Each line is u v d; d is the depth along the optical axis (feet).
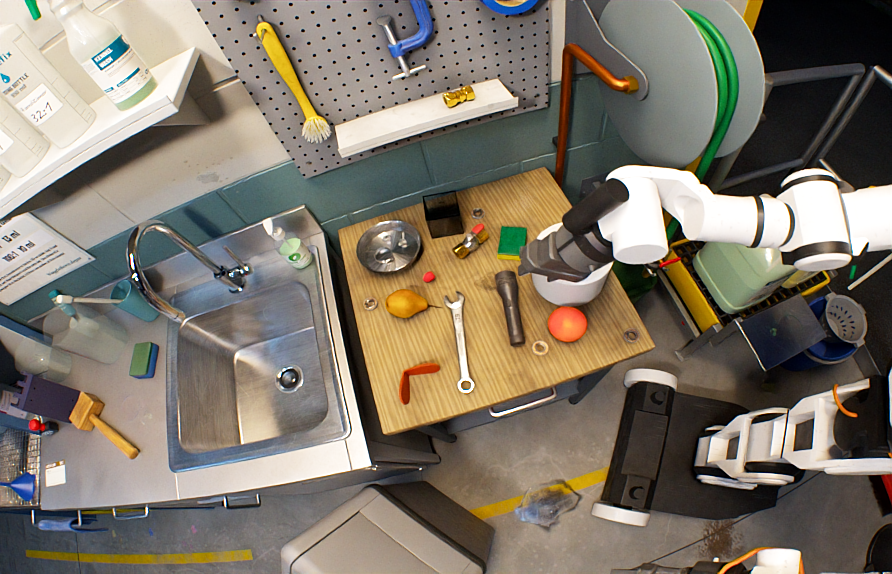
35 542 4.746
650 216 1.391
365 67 2.062
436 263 2.992
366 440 2.378
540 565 3.953
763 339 3.362
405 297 2.658
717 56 1.472
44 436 2.736
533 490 4.441
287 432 3.214
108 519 4.925
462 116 2.178
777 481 2.217
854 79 2.687
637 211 1.409
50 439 2.710
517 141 2.984
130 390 2.829
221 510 4.858
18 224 2.127
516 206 3.128
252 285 3.114
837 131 3.432
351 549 2.299
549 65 2.406
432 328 2.737
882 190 1.079
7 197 1.374
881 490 3.101
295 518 4.692
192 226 2.828
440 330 2.719
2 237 2.145
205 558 4.495
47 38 1.301
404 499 3.117
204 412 2.945
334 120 2.326
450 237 3.087
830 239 1.170
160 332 3.067
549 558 3.978
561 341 2.527
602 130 3.084
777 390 4.335
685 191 1.447
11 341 3.011
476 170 3.168
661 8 1.461
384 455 2.668
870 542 2.880
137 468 2.468
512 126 2.834
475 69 2.245
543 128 2.919
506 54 2.191
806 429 2.049
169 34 1.591
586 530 4.067
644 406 4.071
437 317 2.771
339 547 2.285
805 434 2.042
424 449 4.130
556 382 2.405
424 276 2.890
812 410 1.891
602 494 4.058
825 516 3.315
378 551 2.348
